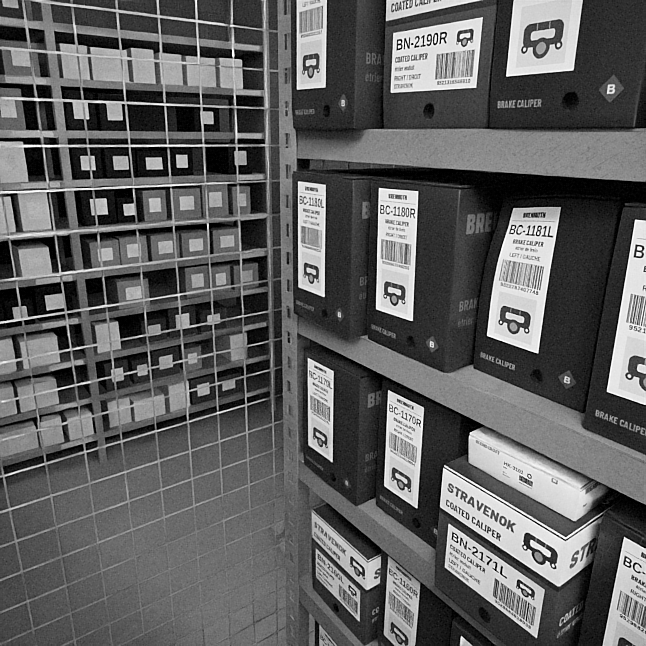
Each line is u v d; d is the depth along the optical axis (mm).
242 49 3152
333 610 869
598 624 489
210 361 3665
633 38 375
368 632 810
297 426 830
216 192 3292
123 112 2902
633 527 449
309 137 688
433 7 510
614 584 469
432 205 546
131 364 3288
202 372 3533
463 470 558
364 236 637
